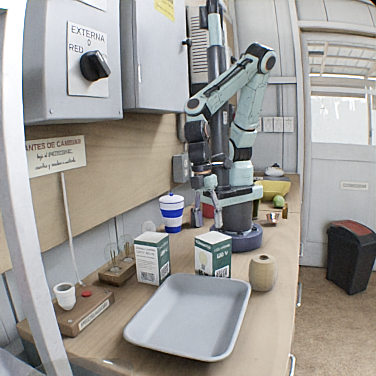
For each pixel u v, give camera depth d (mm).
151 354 462
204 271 679
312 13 1922
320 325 1713
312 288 2172
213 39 693
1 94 227
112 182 825
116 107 629
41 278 288
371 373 1188
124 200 888
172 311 581
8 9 206
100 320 559
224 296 621
